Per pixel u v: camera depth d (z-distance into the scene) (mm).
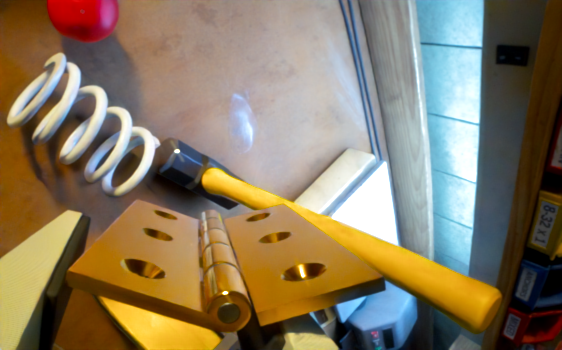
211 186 446
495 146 386
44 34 327
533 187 345
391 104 633
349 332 921
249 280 74
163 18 382
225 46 439
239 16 428
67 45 343
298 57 507
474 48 490
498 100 343
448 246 892
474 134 603
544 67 258
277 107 530
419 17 513
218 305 60
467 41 489
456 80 551
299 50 502
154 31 384
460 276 256
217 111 480
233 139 515
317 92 558
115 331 556
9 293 51
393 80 588
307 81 537
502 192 426
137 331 388
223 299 60
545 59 253
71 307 494
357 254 310
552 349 843
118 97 400
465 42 492
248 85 486
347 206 595
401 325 880
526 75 305
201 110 466
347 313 765
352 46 547
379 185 621
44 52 335
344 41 538
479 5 440
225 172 468
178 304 60
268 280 72
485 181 434
